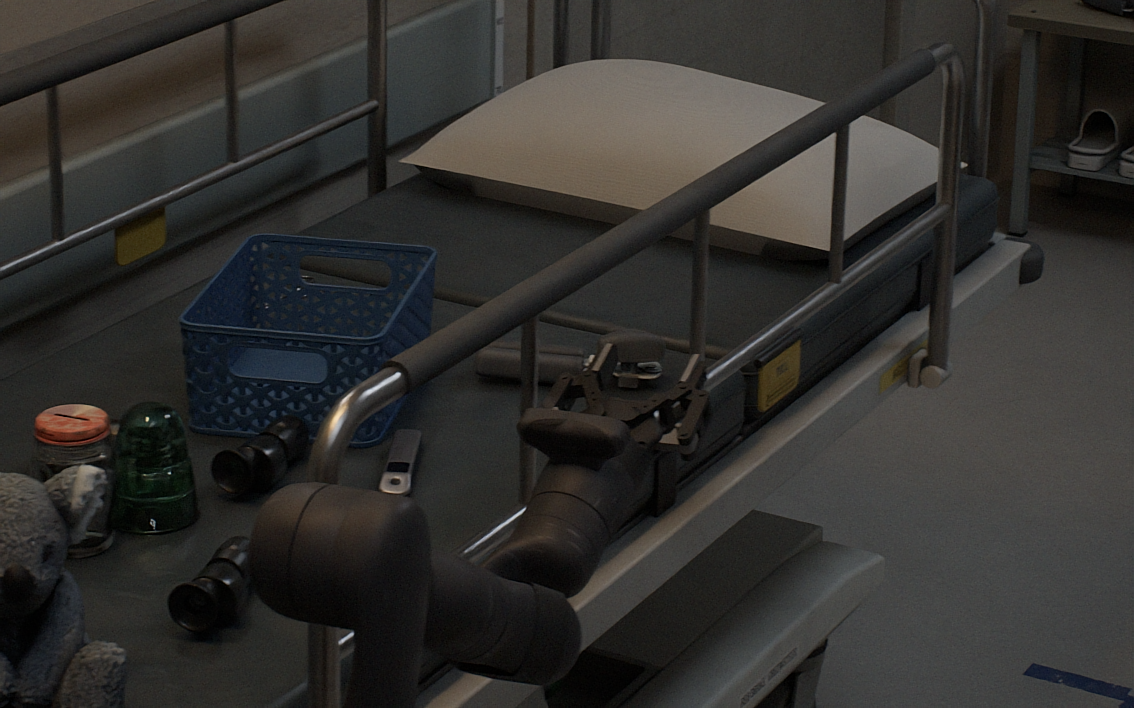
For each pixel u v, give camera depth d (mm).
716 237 3275
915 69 3012
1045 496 4425
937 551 4232
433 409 2814
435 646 2021
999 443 4619
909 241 3095
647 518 2792
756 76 4856
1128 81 5770
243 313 2933
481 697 2466
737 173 2657
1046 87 5863
